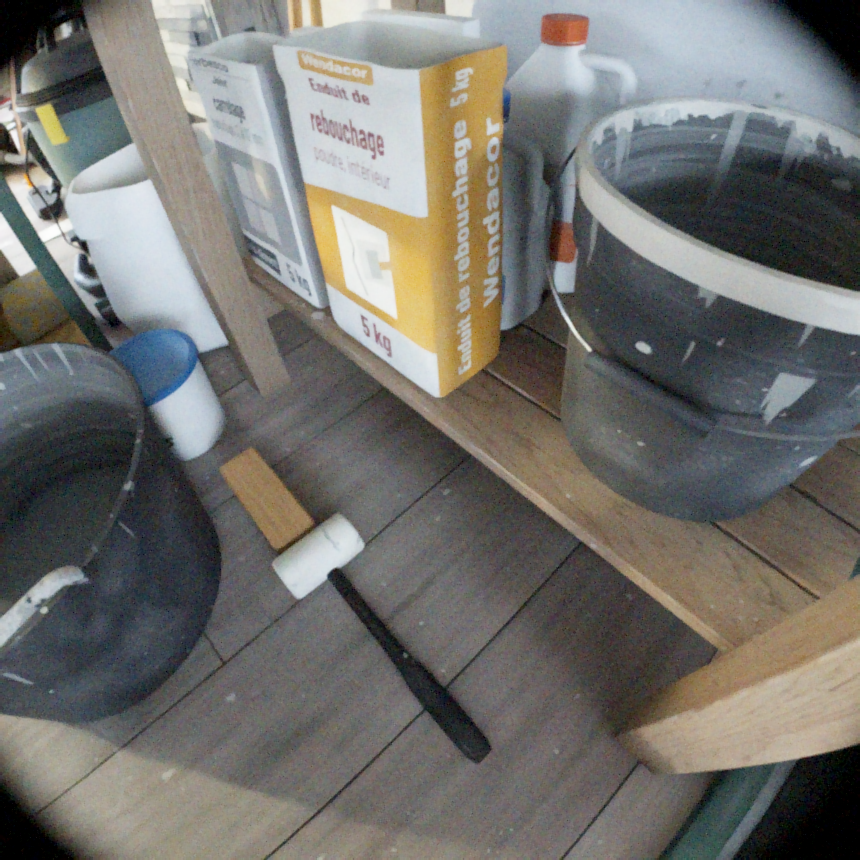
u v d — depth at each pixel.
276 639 0.580
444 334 0.441
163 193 0.549
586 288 0.334
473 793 0.469
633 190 0.399
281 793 0.477
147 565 0.448
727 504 0.374
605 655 0.544
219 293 0.660
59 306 0.801
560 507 0.425
